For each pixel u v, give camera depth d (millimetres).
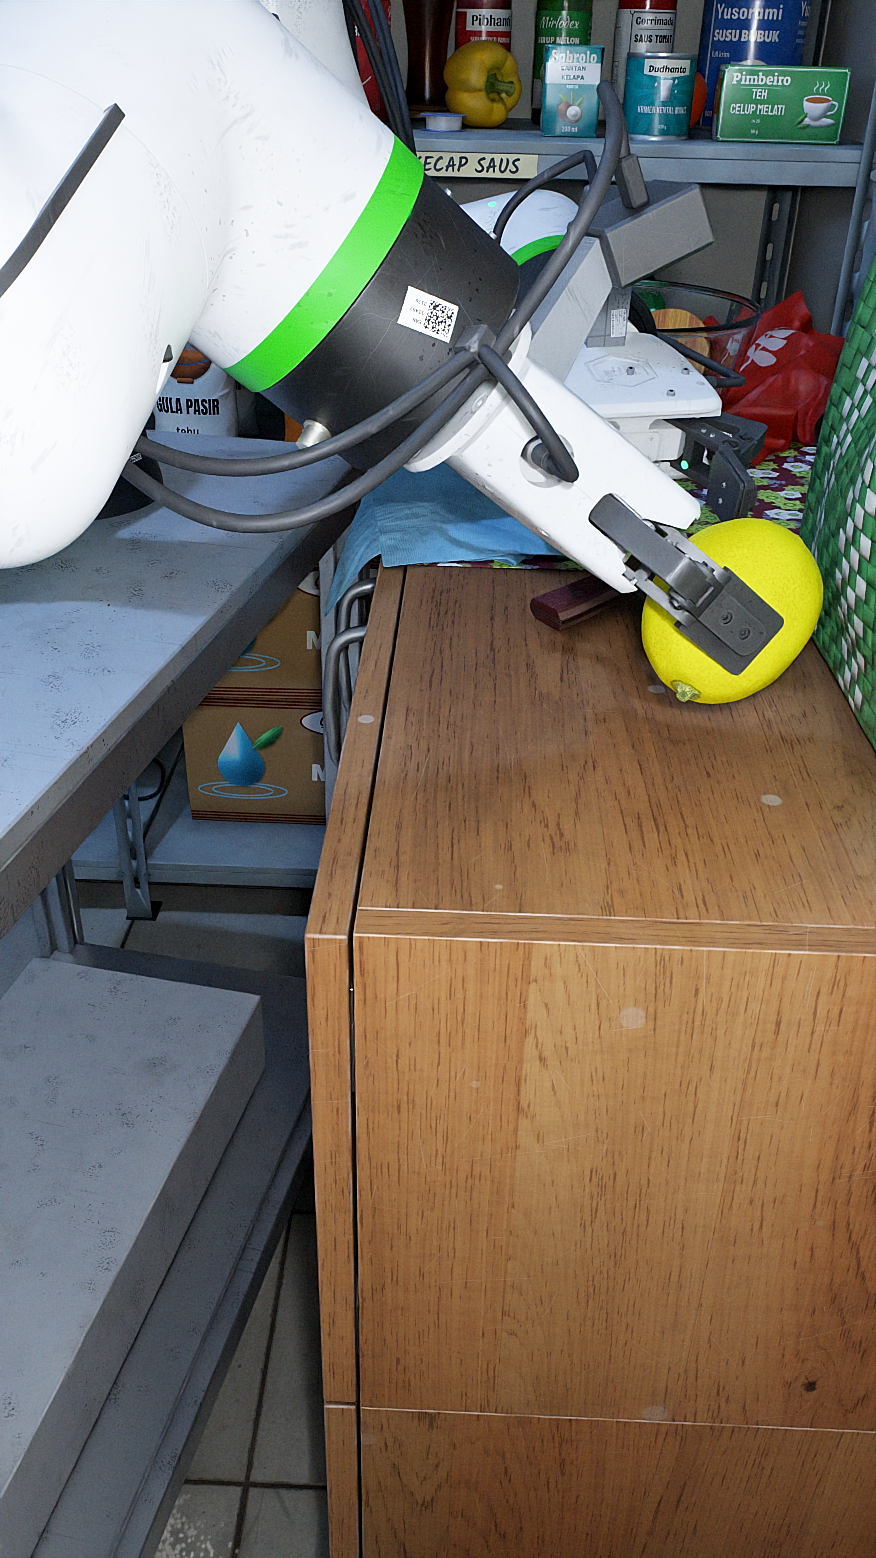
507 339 433
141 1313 1068
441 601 795
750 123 1313
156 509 984
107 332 338
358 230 414
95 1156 1103
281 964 1726
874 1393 641
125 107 353
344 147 410
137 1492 952
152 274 355
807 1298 604
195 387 1452
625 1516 709
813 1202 569
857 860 551
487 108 1410
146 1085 1179
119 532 937
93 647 762
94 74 351
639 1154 557
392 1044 528
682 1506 702
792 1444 667
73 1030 1242
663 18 1452
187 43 375
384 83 831
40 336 322
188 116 371
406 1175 570
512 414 461
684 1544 722
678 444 693
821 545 689
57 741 661
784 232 1702
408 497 957
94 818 683
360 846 558
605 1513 708
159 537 930
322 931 504
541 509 480
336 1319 628
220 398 1463
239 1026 1252
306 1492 1102
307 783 1811
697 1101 539
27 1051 1215
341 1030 527
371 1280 609
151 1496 959
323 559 1166
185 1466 1003
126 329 345
